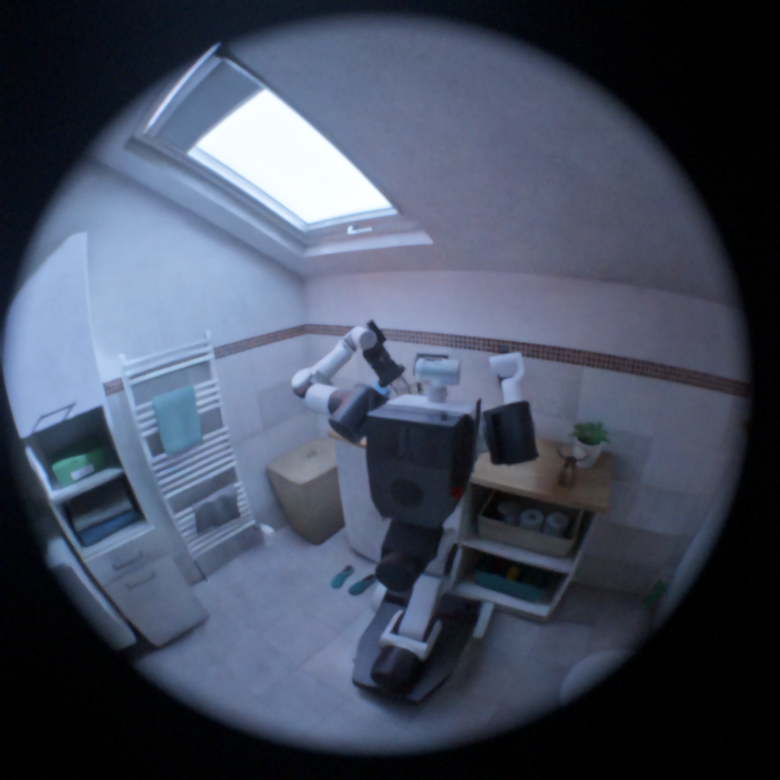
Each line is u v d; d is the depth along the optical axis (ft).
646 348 3.382
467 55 1.323
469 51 1.278
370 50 1.451
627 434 3.797
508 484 3.736
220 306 5.349
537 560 3.911
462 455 2.639
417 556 2.623
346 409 3.104
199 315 5.053
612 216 2.383
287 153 3.389
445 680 3.249
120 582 3.035
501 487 3.779
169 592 3.719
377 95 1.950
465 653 3.878
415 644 3.322
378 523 5.438
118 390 4.027
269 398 6.516
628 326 3.482
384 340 4.121
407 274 5.307
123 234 3.602
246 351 5.924
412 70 1.604
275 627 4.513
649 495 3.673
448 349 5.248
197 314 5.018
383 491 2.661
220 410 5.399
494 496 4.971
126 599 3.061
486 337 4.814
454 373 2.809
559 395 4.352
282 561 6.158
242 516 5.911
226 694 2.935
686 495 3.215
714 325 2.571
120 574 3.060
